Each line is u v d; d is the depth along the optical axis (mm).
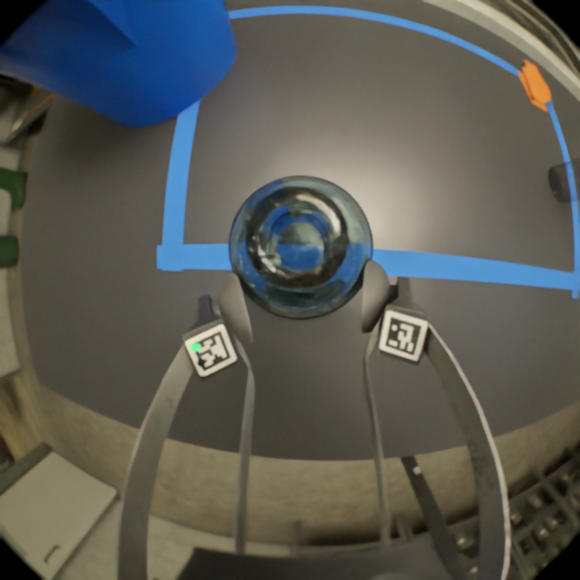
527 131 207
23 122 699
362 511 1142
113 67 118
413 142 233
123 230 269
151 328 281
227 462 1134
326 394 276
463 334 257
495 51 182
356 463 1085
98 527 912
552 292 237
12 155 896
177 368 89
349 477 1101
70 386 312
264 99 238
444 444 277
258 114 241
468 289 250
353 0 197
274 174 250
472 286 249
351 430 281
